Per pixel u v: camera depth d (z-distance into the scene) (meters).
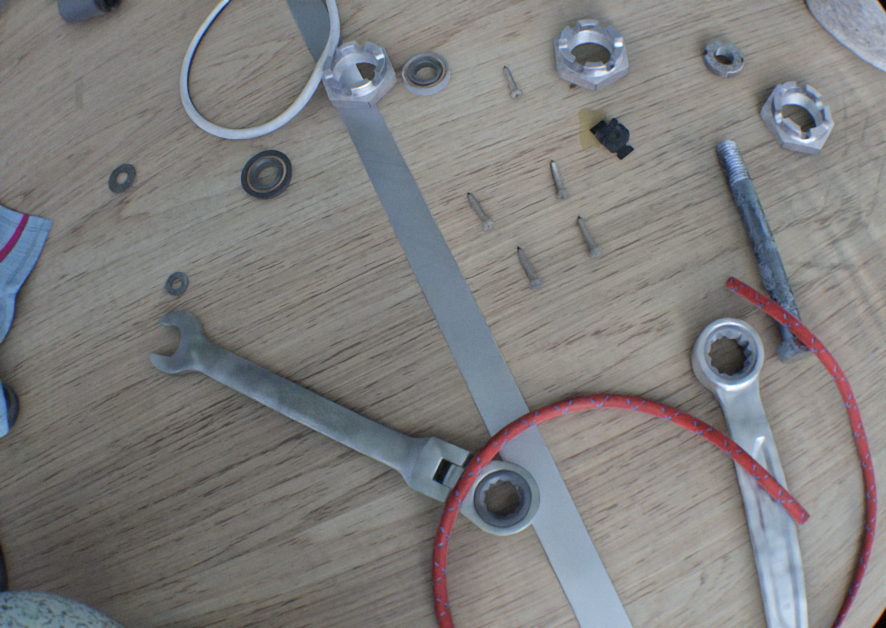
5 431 0.407
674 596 0.326
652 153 0.404
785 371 0.352
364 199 0.424
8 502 0.401
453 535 0.355
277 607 0.356
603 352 0.372
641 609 0.327
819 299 0.360
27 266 0.448
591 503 0.349
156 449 0.396
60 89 0.508
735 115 0.403
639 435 0.355
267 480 0.380
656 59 0.424
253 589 0.361
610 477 0.351
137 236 0.445
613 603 0.329
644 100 0.416
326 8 0.481
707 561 0.329
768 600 0.304
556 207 0.403
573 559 0.340
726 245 0.379
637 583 0.332
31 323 0.440
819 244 0.369
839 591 0.306
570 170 0.409
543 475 0.356
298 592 0.357
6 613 0.240
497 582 0.344
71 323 0.433
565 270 0.390
